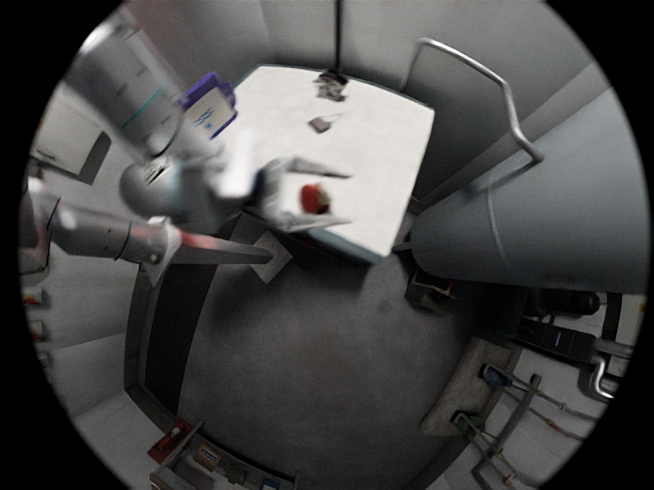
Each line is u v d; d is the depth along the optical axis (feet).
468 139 1.727
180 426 3.211
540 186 0.694
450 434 3.107
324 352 4.126
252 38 1.362
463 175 2.369
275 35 1.302
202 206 0.521
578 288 0.554
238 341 4.152
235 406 3.774
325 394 3.913
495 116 1.210
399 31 0.934
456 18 0.579
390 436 3.588
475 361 3.542
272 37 1.336
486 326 3.745
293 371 4.032
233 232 4.632
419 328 4.192
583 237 0.427
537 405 1.734
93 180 1.655
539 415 1.226
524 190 0.841
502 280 1.358
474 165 2.043
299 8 0.918
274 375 4.003
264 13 0.989
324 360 4.089
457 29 0.666
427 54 1.042
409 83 1.469
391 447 3.489
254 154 0.503
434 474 2.651
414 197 3.888
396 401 3.833
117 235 0.737
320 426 3.708
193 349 4.063
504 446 1.708
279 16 1.030
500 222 1.115
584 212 0.399
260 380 3.967
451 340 4.101
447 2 0.486
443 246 2.087
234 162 0.460
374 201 1.299
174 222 0.718
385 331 4.201
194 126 0.634
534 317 3.309
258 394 3.883
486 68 0.794
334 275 4.441
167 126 0.475
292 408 3.821
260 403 3.828
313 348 4.145
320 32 1.188
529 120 0.950
